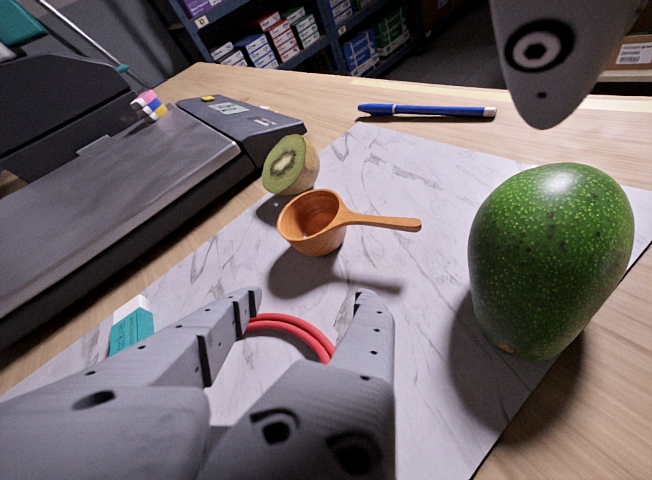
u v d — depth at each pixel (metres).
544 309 0.105
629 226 0.106
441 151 0.240
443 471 0.115
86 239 0.258
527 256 0.107
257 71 0.639
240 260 0.241
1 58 0.883
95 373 0.060
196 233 0.297
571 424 0.113
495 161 0.212
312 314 0.182
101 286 0.294
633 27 1.315
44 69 0.487
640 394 0.113
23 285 0.242
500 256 0.114
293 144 0.247
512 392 0.123
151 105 0.448
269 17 1.875
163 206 0.275
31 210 0.364
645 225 0.148
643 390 0.113
